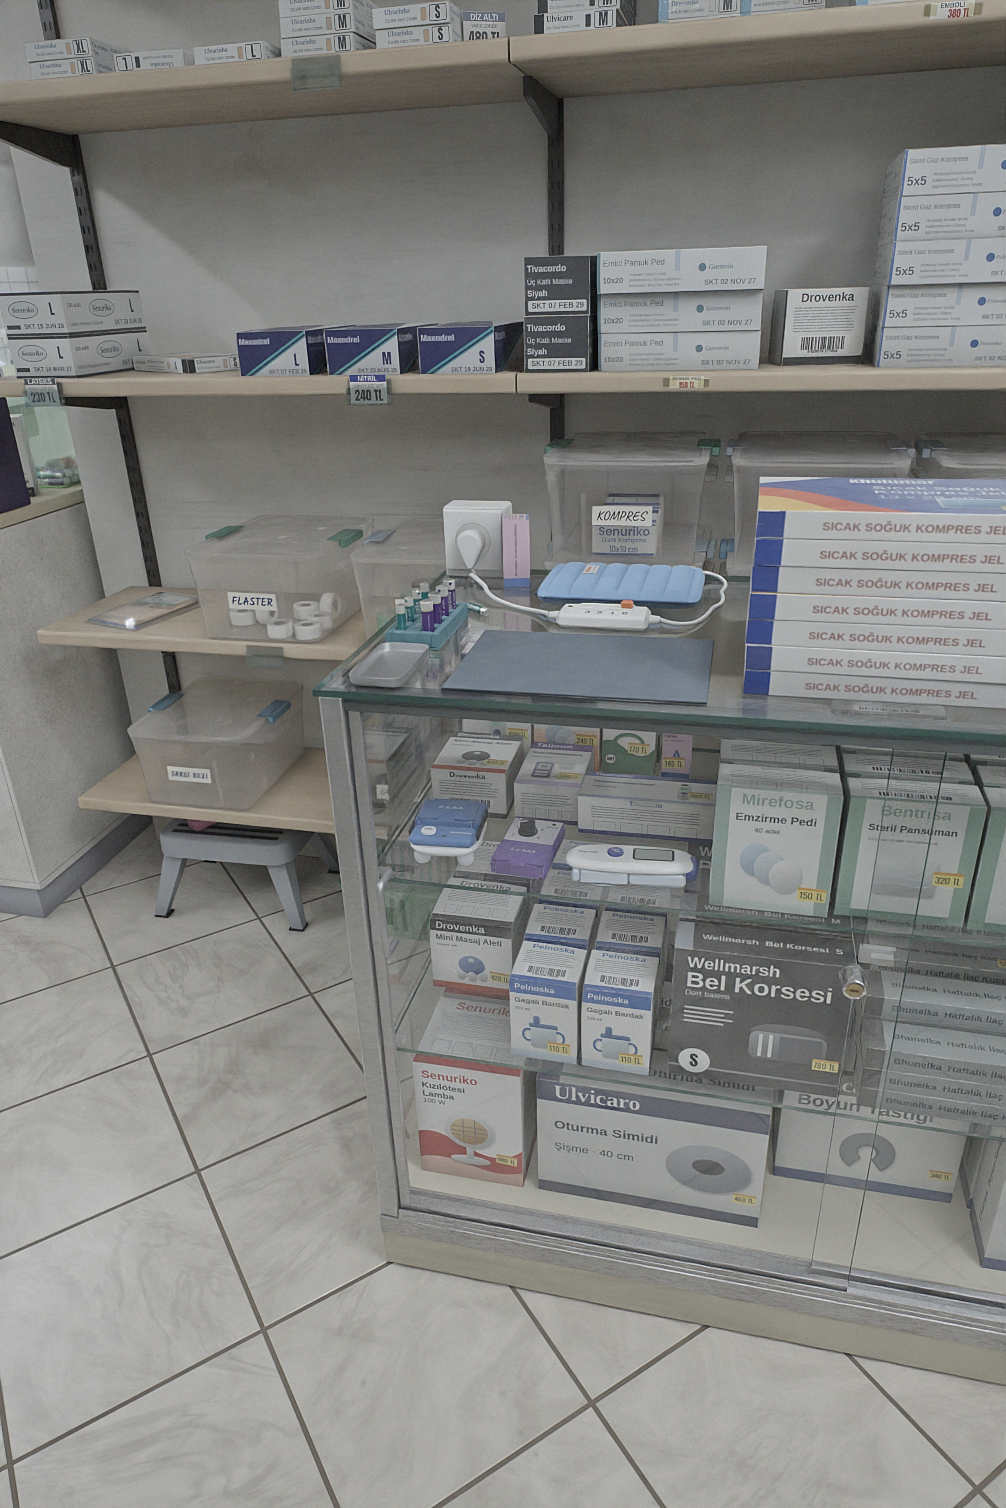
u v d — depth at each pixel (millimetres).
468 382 1539
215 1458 1193
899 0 1232
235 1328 1342
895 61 1424
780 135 1589
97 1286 1405
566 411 1852
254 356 1611
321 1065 1793
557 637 1149
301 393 1609
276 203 1813
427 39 1367
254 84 1435
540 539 1970
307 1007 1939
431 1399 1248
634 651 1098
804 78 1525
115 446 2099
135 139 1822
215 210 1843
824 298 1457
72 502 2193
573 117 1645
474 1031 1383
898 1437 1192
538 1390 1255
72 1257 1448
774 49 1324
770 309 1699
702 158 1627
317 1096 1724
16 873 2188
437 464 1953
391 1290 1386
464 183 1726
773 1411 1223
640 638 1137
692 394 1787
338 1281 1401
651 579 1279
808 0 1333
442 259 1788
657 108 1612
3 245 4998
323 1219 1495
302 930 2165
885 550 894
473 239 1761
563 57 1330
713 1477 1158
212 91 1480
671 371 1476
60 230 1927
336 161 1758
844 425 1751
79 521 2221
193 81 1445
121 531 2184
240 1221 1496
